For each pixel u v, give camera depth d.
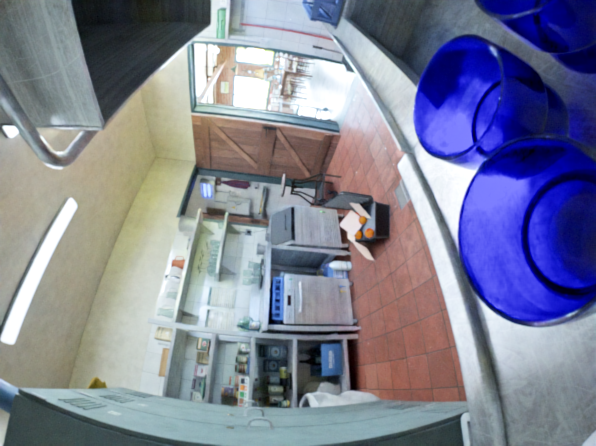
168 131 3.307
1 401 0.365
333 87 3.739
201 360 1.966
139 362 1.896
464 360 0.157
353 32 0.569
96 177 2.157
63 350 1.578
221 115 3.115
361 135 2.516
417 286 1.344
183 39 0.559
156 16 0.670
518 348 0.118
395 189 1.790
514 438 0.089
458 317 0.178
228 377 1.982
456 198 0.220
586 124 0.088
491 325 0.150
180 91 2.828
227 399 1.844
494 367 0.133
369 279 1.977
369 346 1.739
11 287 1.100
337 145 3.315
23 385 1.032
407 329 1.339
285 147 3.348
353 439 0.517
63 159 0.300
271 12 2.123
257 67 8.603
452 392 0.843
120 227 2.772
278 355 2.001
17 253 1.178
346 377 1.712
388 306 1.613
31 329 1.239
